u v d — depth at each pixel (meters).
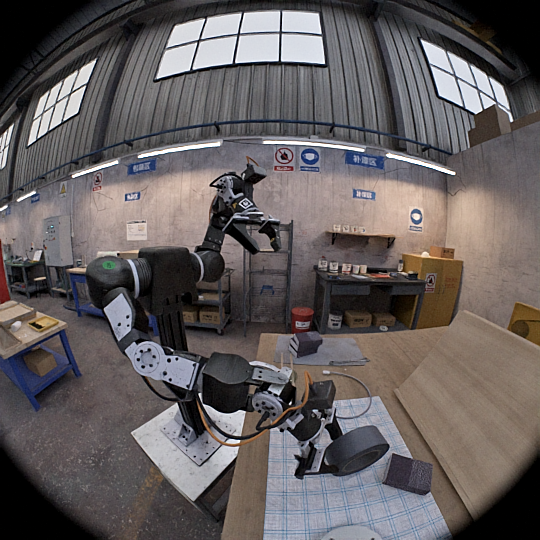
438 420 0.282
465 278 1.965
